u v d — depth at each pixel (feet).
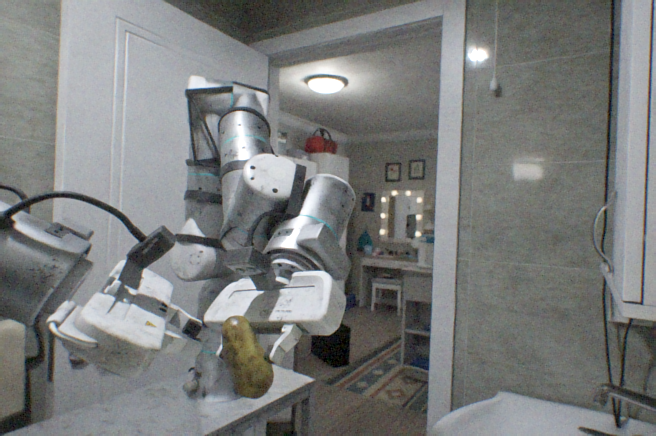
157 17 3.926
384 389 9.612
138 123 3.789
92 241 3.458
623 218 1.715
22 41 3.305
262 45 5.370
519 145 3.766
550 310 3.600
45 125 3.463
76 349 1.098
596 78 3.465
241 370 1.480
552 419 3.319
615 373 3.343
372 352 12.181
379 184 19.089
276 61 5.493
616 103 3.387
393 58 9.743
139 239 1.357
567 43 3.584
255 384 1.483
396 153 18.682
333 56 5.265
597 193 3.440
